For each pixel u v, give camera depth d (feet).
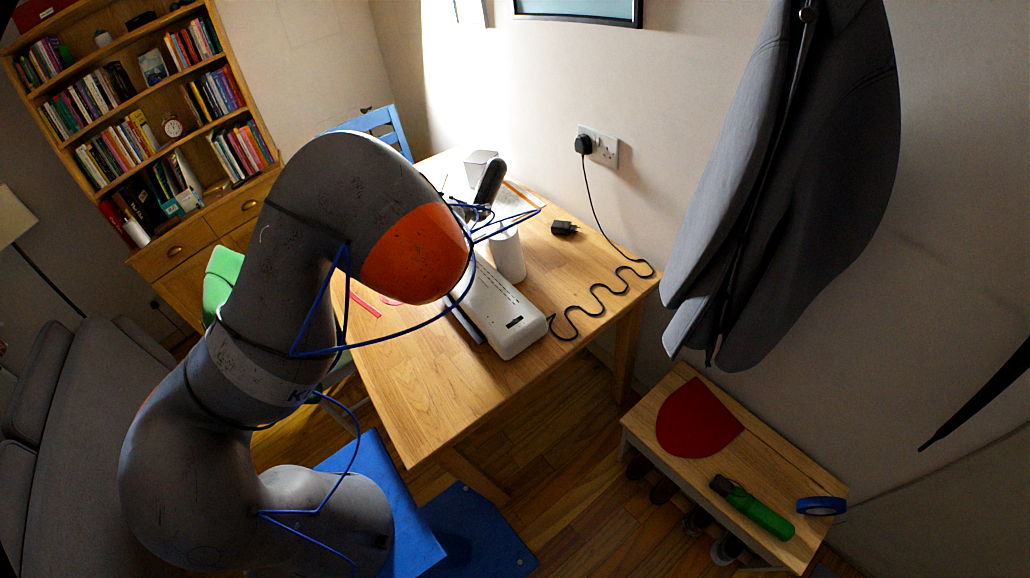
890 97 1.000
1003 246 1.048
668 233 2.809
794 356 2.428
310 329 0.952
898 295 1.597
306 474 1.401
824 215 1.559
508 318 2.415
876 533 2.507
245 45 3.898
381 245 0.957
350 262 0.965
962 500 1.647
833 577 2.967
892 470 2.101
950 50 0.878
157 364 3.761
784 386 2.659
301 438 4.151
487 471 4.069
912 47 0.989
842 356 2.084
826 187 1.463
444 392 2.250
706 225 1.686
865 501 2.441
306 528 1.167
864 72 1.030
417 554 1.662
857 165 1.272
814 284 1.836
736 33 1.542
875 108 1.074
